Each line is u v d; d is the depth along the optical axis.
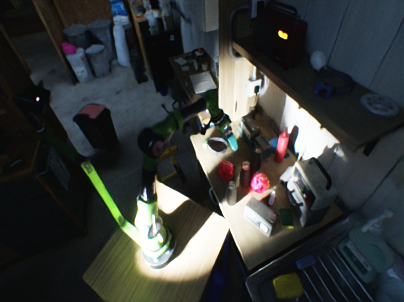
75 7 4.017
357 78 0.754
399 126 0.605
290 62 0.811
